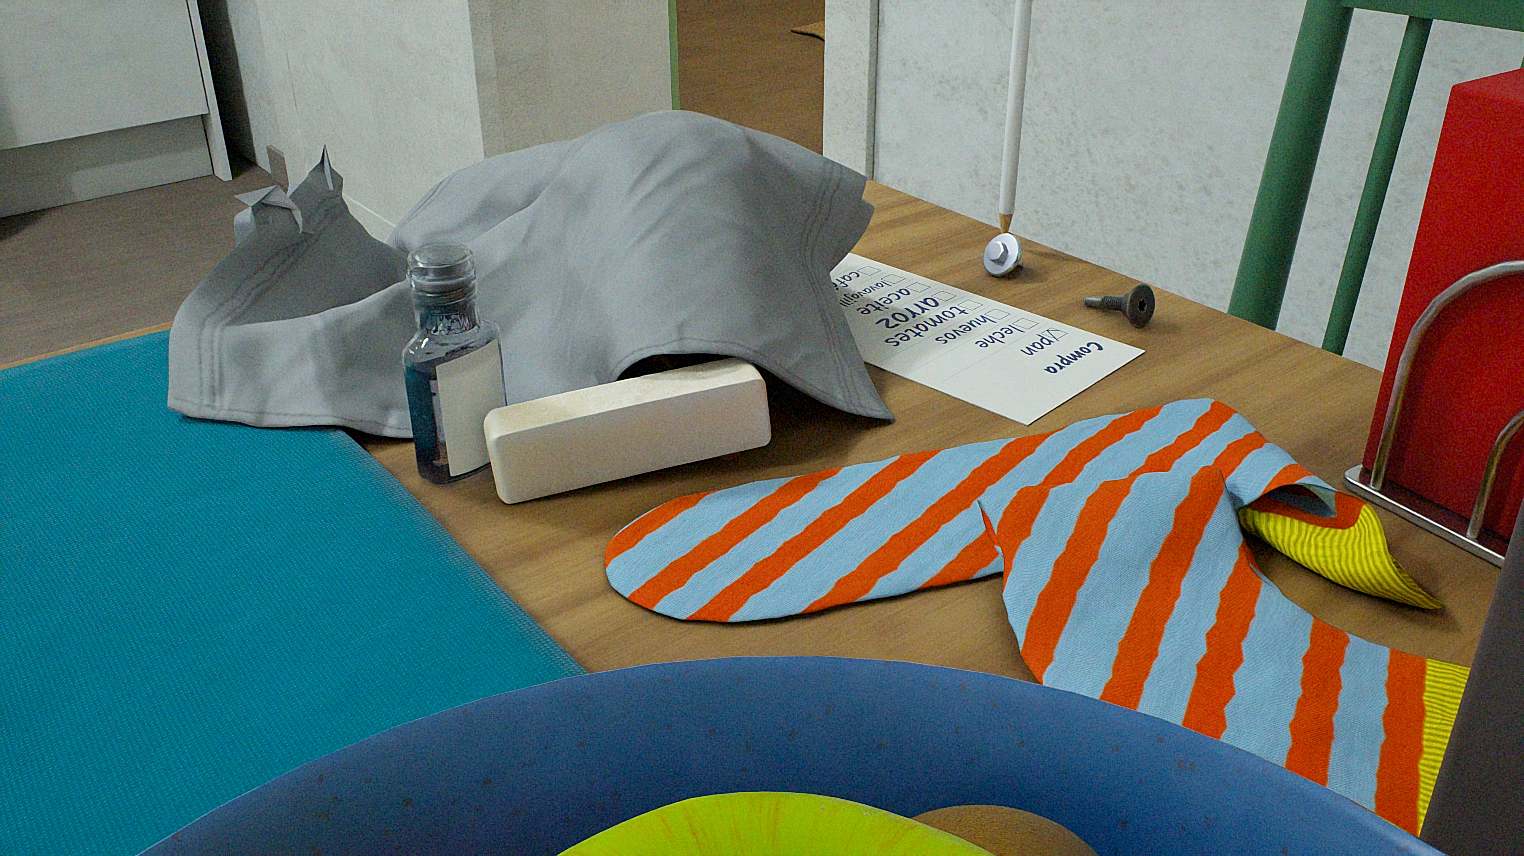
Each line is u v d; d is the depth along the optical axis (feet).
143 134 9.540
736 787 0.803
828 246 1.735
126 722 1.099
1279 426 1.553
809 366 1.537
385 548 1.301
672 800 0.799
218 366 1.542
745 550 1.324
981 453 1.485
